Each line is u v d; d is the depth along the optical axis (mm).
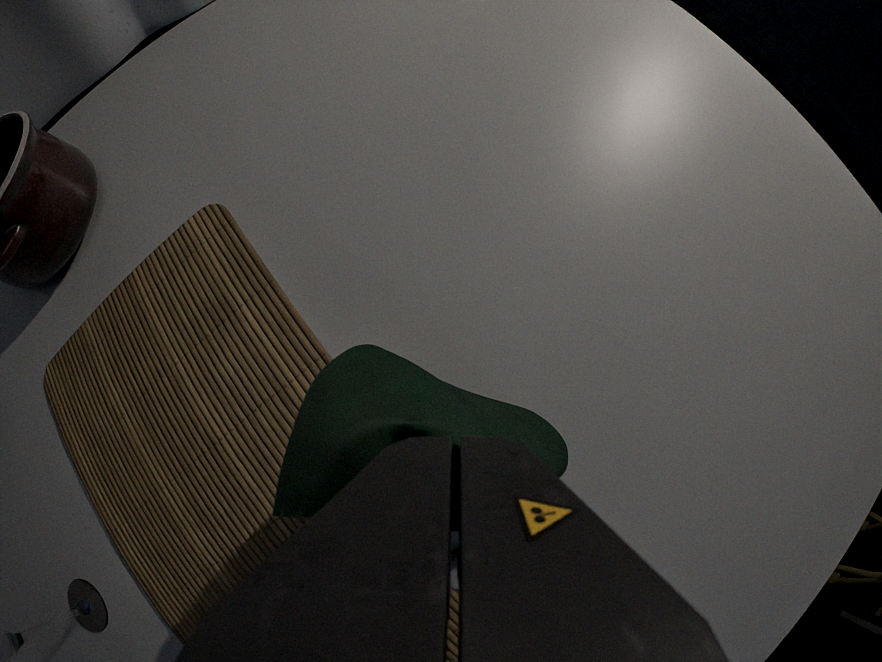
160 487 275
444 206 321
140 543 265
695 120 340
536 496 69
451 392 151
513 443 89
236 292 307
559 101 344
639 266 306
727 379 283
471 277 307
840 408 269
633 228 313
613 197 320
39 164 246
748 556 247
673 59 362
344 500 71
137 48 508
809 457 262
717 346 289
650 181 323
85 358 300
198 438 283
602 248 310
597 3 385
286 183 331
